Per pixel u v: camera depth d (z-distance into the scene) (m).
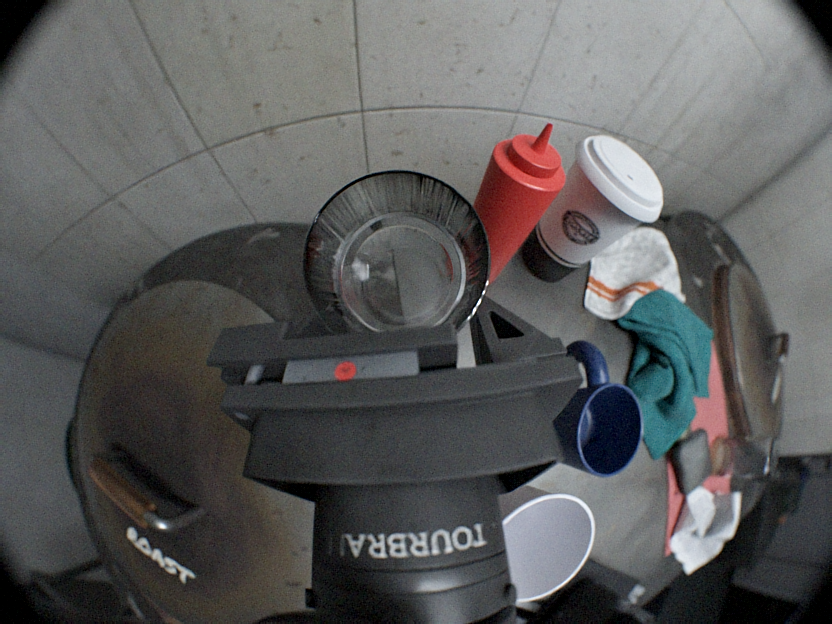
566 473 0.235
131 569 0.099
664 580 0.168
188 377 0.192
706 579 0.642
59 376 0.476
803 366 0.254
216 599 0.117
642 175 0.149
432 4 0.133
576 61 0.185
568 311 0.295
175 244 0.341
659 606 0.376
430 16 0.145
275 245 0.298
